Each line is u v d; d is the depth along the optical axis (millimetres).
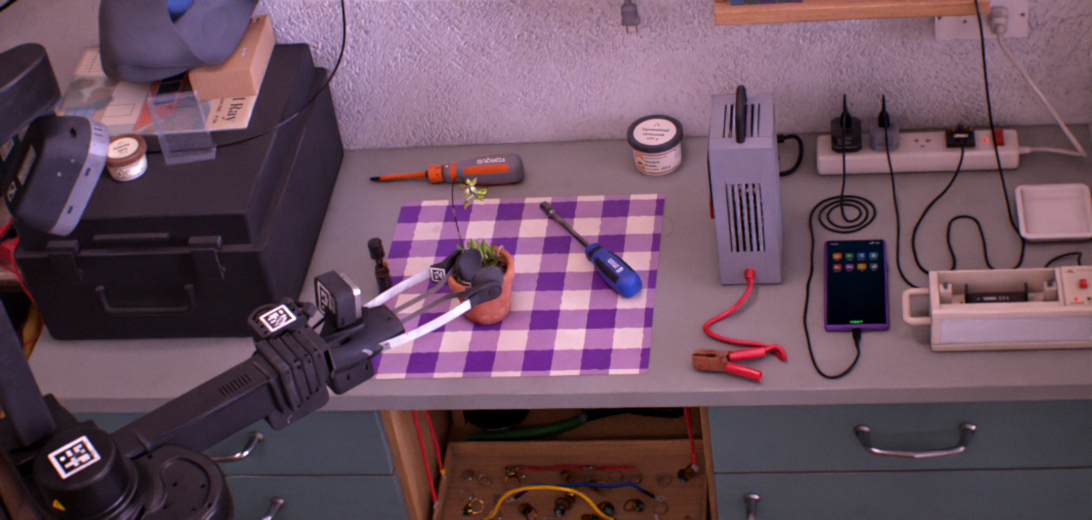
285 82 2420
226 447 2376
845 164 2424
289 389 1887
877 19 2393
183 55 2336
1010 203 2351
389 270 2411
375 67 2535
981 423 2196
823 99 2486
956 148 2399
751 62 2460
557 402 2209
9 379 1736
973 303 2177
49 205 1743
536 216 2455
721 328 2245
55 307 2347
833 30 2412
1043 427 2189
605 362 2226
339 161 2586
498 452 2591
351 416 2310
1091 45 2379
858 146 2416
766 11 2204
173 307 2302
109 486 1723
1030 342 2139
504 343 2274
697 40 2447
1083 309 2096
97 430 1755
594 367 2221
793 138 2492
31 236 2282
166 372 2317
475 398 2220
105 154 1744
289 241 2344
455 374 2244
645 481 2522
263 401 1884
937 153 2398
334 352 2029
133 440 1831
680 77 2489
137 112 2405
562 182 2505
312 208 2450
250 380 1876
